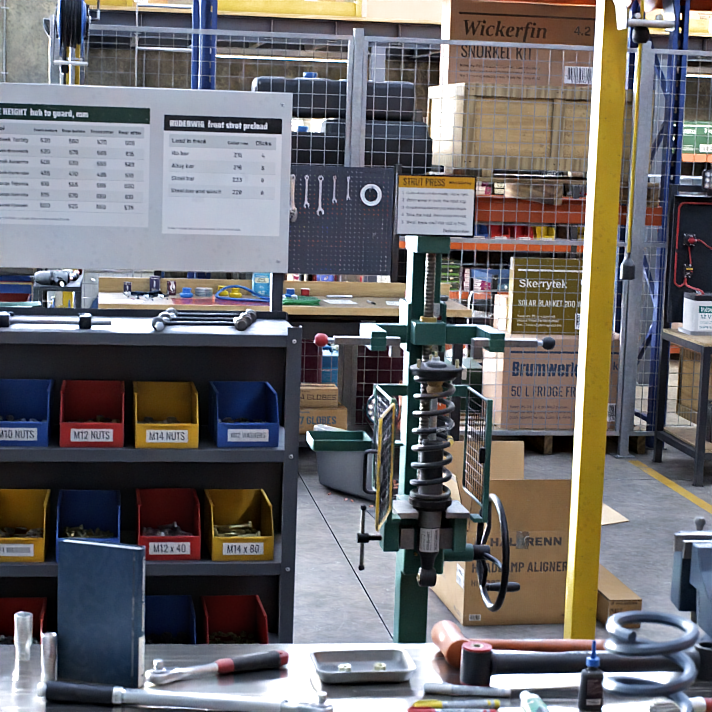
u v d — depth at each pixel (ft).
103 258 13.428
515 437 31.849
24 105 13.162
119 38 42.425
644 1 14.263
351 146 28.652
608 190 14.902
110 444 12.628
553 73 31.510
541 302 30.616
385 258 28.701
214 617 13.717
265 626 13.170
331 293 28.642
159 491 13.554
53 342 12.377
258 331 12.808
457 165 29.814
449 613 19.810
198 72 31.532
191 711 8.261
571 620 15.435
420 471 13.749
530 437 31.119
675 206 29.002
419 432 13.605
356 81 28.508
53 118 13.211
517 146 29.681
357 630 19.000
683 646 6.054
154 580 13.870
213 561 12.864
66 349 13.488
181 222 13.483
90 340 12.417
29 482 13.593
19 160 13.215
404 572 14.111
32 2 42.010
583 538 15.331
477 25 31.129
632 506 26.062
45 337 12.362
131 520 13.769
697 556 9.501
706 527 24.777
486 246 42.615
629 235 14.077
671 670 8.985
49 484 13.621
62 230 13.347
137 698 8.277
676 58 30.115
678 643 6.048
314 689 8.653
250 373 13.750
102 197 13.357
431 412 13.536
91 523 13.452
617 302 33.224
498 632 19.105
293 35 28.273
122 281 28.060
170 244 13.496
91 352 13.523
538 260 30.498
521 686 8.811
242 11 36.847
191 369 13.669
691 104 45.047
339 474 26.019
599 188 14.887
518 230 43.588
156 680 8.628
